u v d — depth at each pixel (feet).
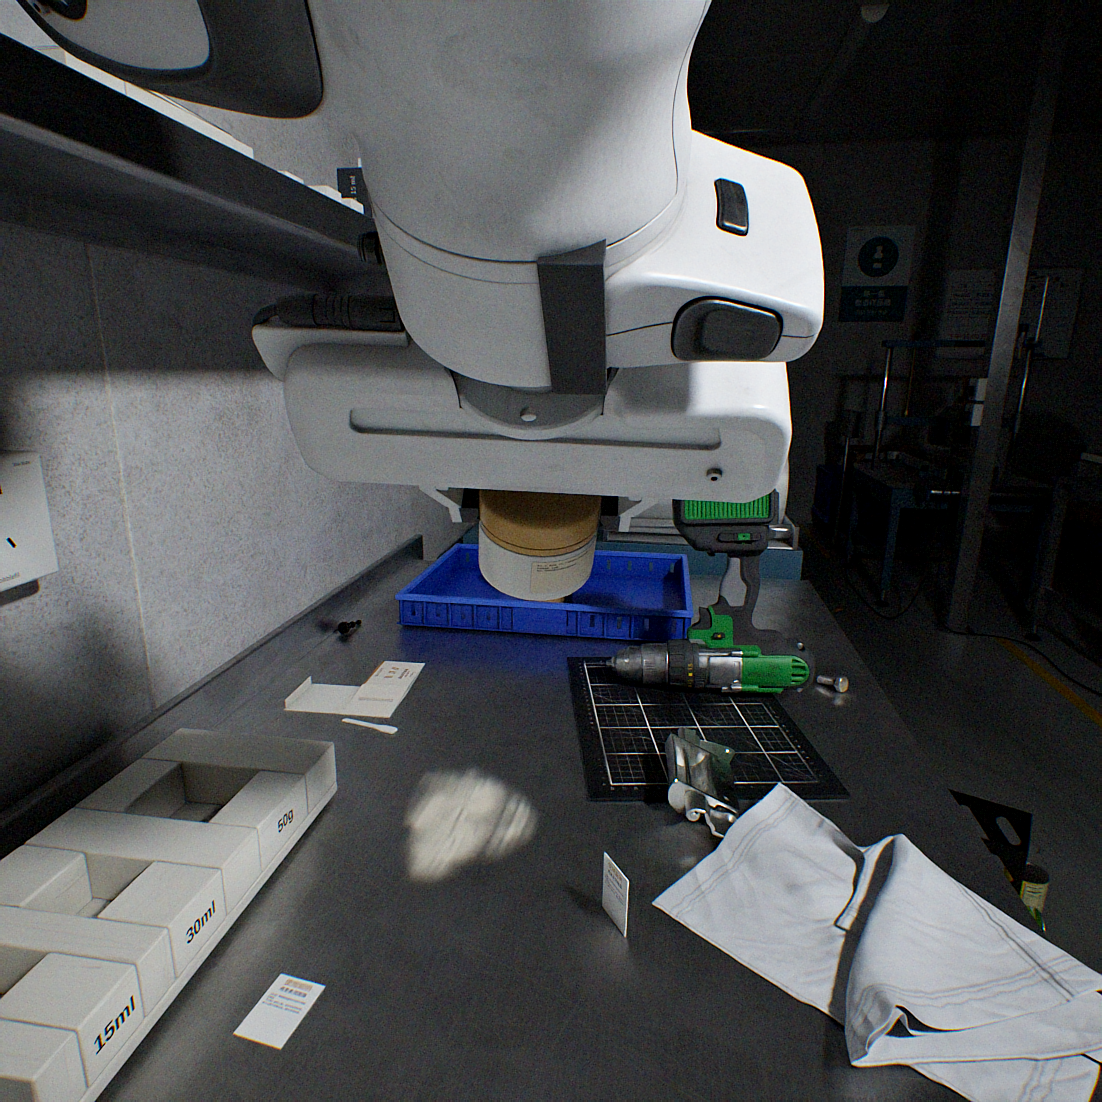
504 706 2.524
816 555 14.344
